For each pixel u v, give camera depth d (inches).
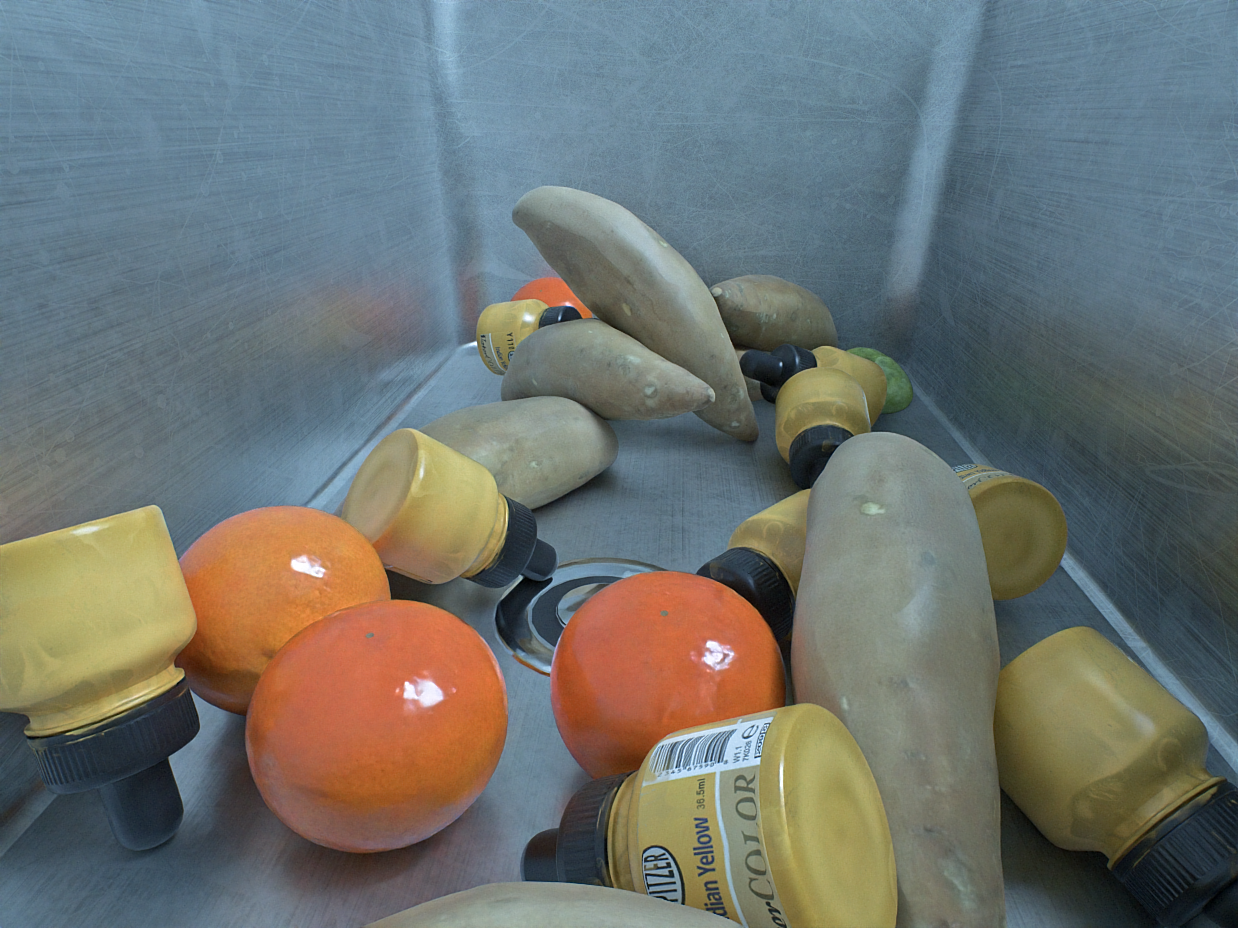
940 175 23.62
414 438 11.30
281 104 14.76
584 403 16.78
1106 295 14.39
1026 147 18.42
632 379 15.73
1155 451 12.50
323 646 8.00
